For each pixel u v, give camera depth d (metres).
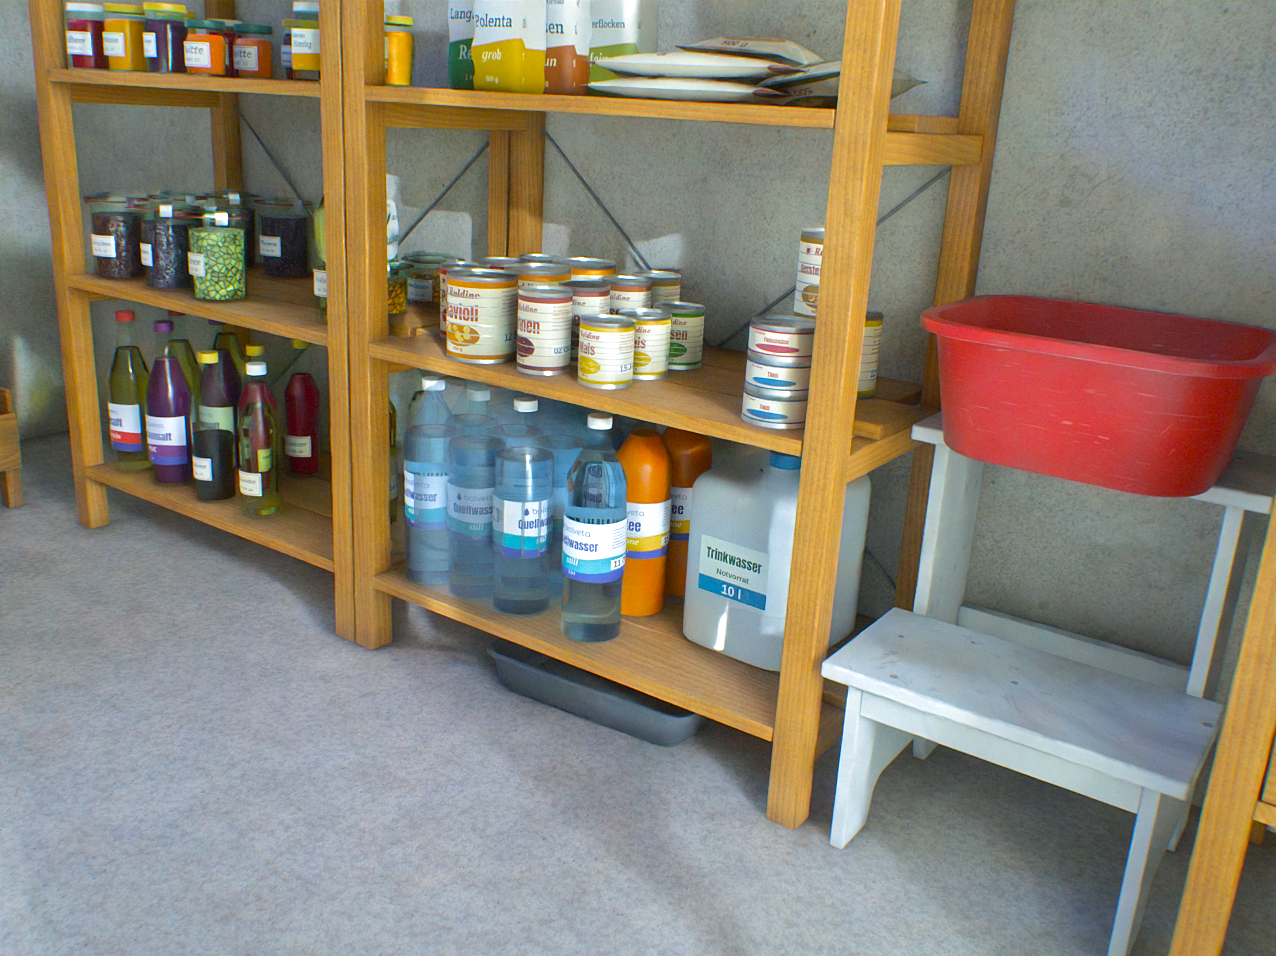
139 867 1.309
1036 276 1.517
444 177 2.077
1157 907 1.339
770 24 1.654
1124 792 1.192
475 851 1.370
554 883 1.322
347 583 1.848
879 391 1.575
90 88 2.094
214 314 1.895
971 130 1.477
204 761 1.521
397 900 1.280
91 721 1.601
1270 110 1.326
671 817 1.458
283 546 1.925
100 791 1.445
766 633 1.551
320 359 2.383
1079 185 1.462
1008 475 1.598
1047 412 1.205
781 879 1.351
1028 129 1.483
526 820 1.435
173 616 1.929
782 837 1.430
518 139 1.901
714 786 1.530
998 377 1.222
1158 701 1.291
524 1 1.461
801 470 1.323
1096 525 1.543
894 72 1.434
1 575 2.048
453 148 2.049
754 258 1.752
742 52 1.391
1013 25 1.466
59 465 2.643
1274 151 1.333
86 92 2.089
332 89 1.624
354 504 1.795
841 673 1.328
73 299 2.149
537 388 1.526
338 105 1.624
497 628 1.671
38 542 2.202
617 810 1.466
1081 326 1.427
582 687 1.636
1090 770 1.208
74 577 2.057
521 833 1.409
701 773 1.558
